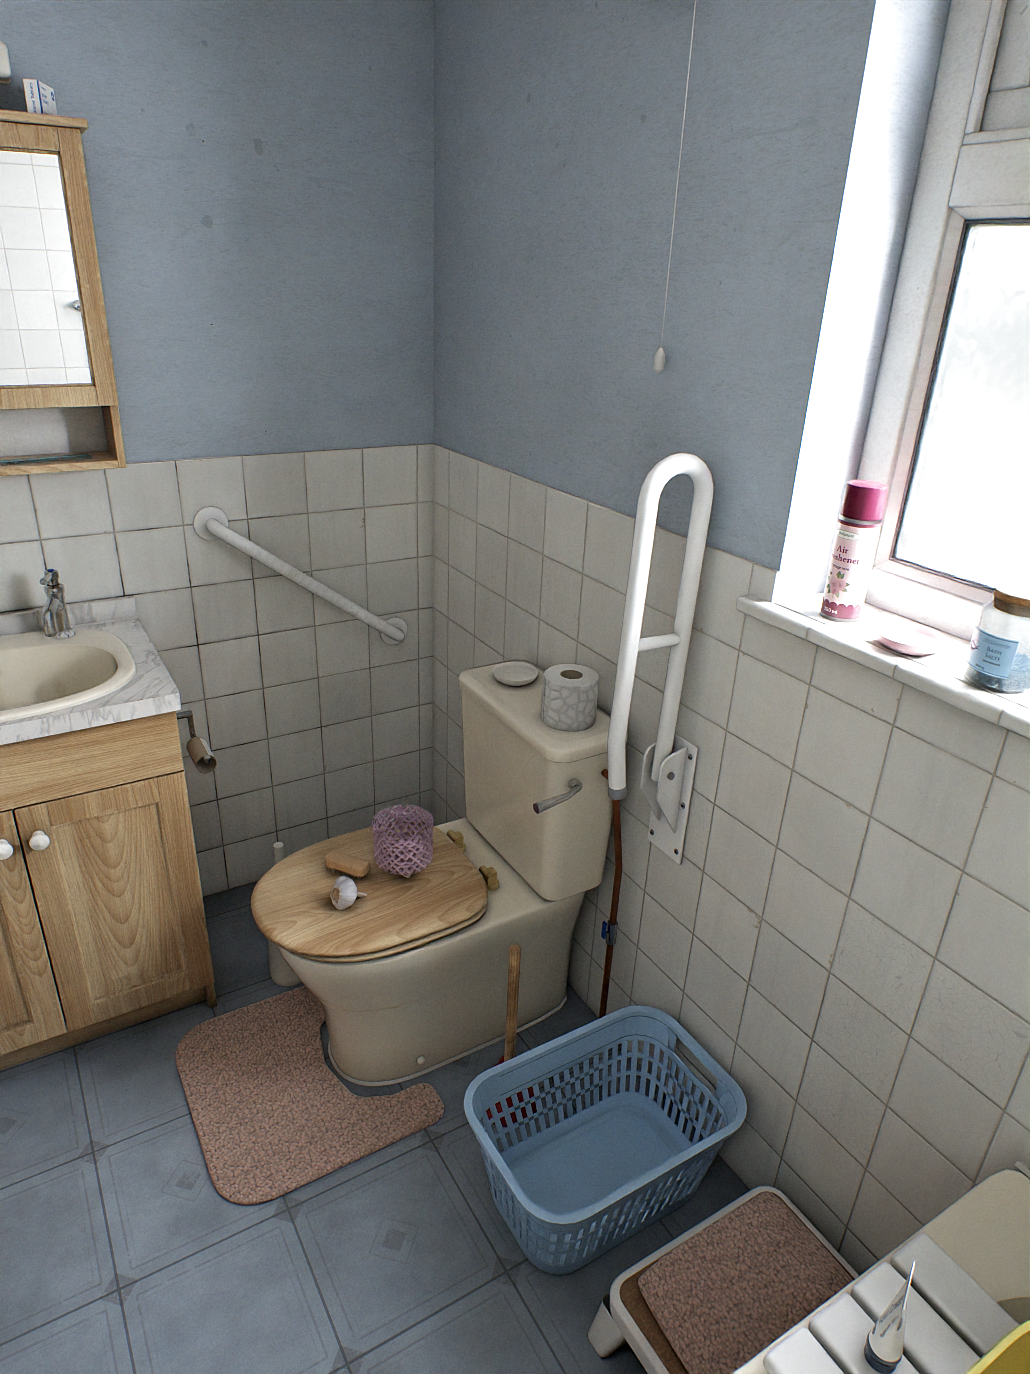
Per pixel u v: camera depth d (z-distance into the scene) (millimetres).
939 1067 1241
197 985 1984
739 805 1504
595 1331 1405
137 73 1644
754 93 1204
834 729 1292
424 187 1998
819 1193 1512
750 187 1241
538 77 1604
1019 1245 1044
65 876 1723
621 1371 1390
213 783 2301
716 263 1323
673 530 1525
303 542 2174
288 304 1946
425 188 2000
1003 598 1043
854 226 1146
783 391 1262
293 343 1984
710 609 1473
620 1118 1817
